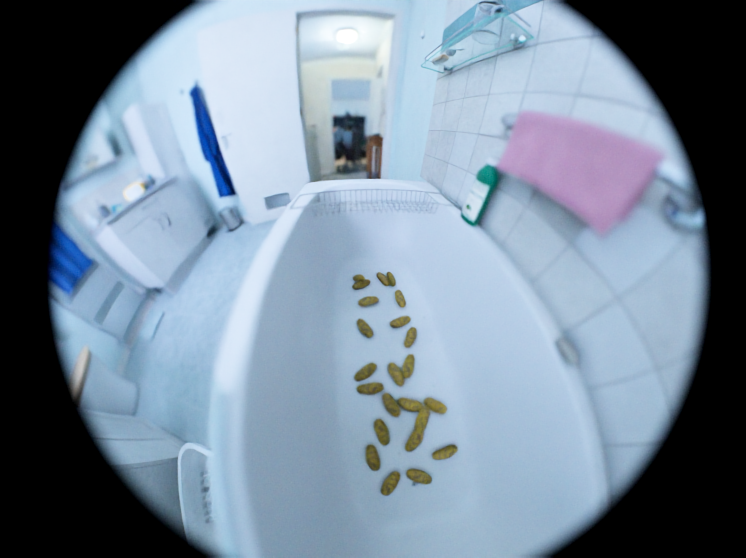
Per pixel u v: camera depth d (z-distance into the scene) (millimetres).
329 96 1648
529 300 266
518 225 314
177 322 571
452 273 568
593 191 86
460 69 255
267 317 246
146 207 351
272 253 316
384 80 1109
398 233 887
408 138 918
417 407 412
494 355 349
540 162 160
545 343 207
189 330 569
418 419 372
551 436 113
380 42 731
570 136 83
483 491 154
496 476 166
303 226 482
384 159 1320
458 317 529
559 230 202
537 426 156
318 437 270
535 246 272
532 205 258
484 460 235
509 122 185
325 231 708
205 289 796
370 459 287
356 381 491
